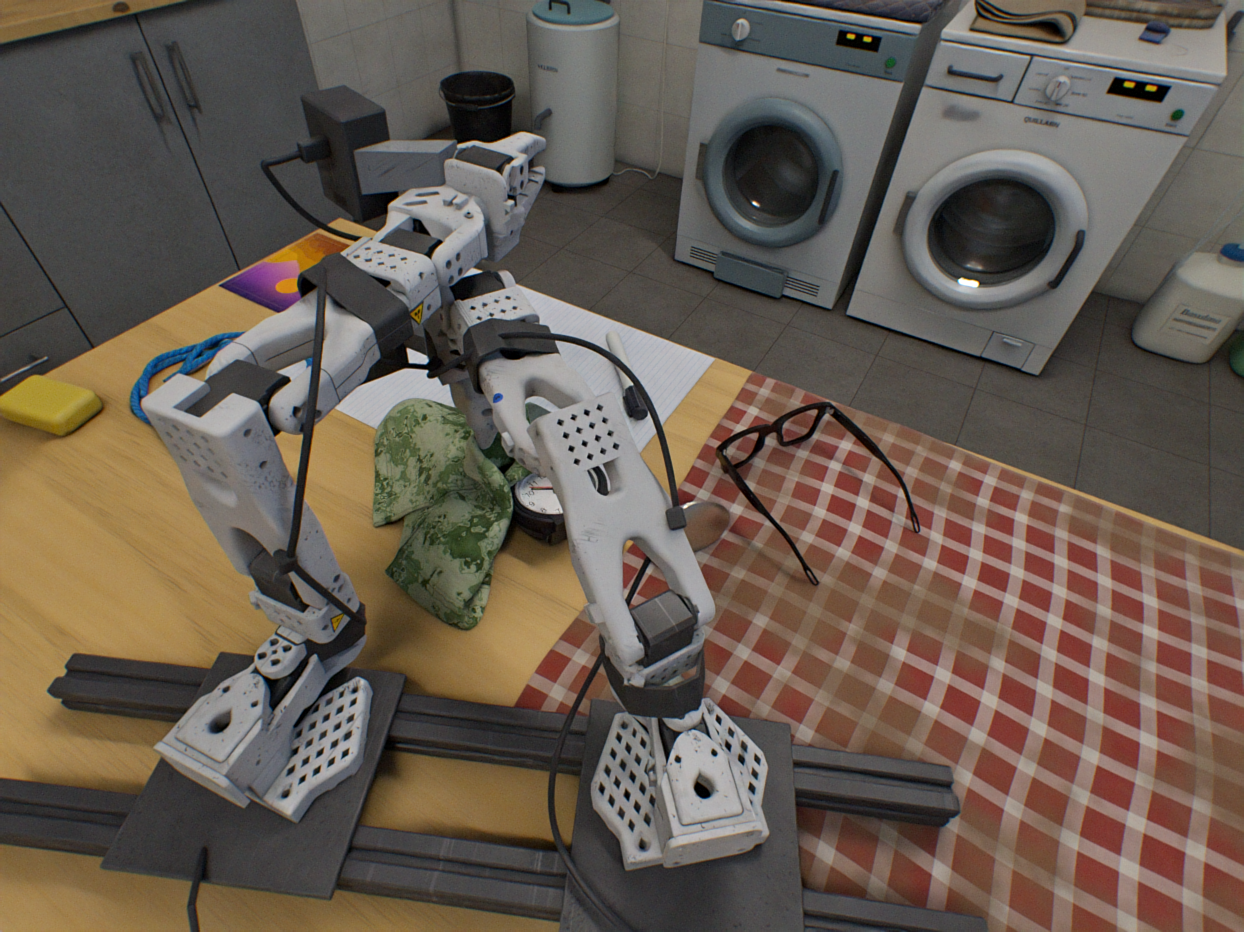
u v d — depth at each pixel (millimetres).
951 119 1838
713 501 653
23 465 665
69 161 1596
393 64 2974
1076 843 459
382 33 2868
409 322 384
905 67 1817
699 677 390
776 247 2286
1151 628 571
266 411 325
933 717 514
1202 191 2179
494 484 584
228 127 1874
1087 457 1916
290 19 1907
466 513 587
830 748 496
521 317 444
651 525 381
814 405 681
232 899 426
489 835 453
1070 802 476
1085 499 666
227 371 332
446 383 503
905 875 443
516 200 476
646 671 383
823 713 514
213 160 1874
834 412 683
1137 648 558
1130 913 433
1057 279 1856
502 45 3119
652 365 792
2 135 1478
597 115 2697
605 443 380
